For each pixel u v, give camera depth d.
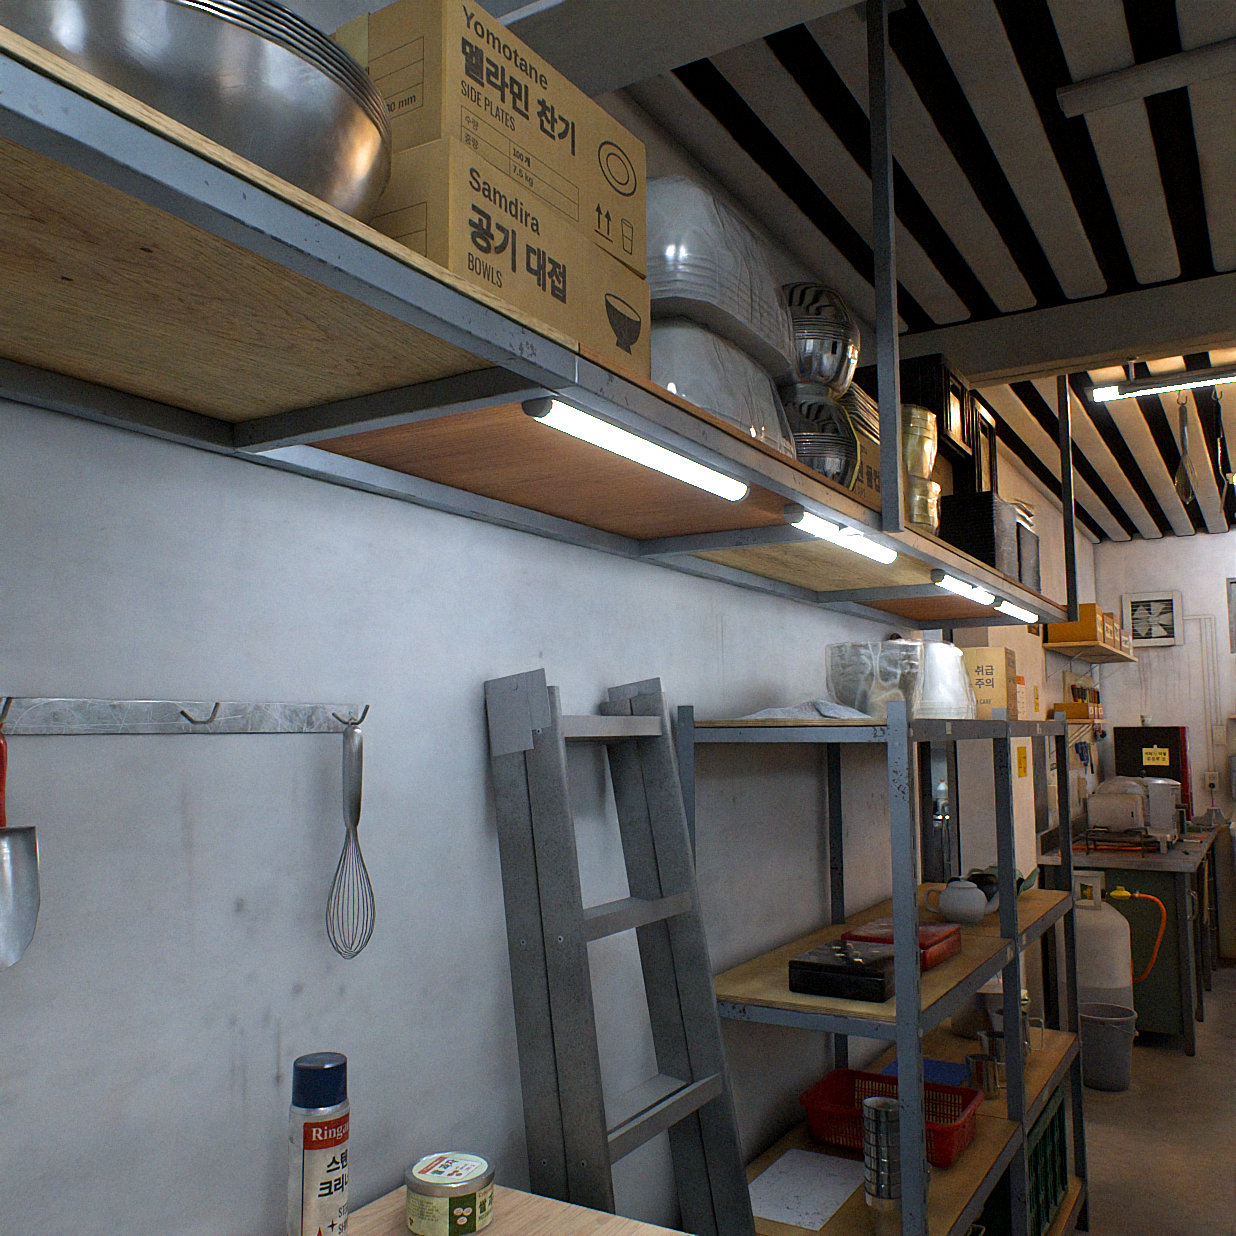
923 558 2.114
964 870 4.657
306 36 0.811
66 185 0.712
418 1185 1.308
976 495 2.704
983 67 2.111
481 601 1.695
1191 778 7.068
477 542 1.695
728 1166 1.812
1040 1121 2.903
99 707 1.133
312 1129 1.197
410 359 1.050
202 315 0.936
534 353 0.978
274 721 1.329
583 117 1.282
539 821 1.610
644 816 1.918
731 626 2.472
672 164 2.346
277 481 1.358
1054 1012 5.226
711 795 2.338
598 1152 1.495
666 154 2.325
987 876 3.069
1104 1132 4.011
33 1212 1.048
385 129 0.926
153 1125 1.163
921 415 2.532
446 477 1.539
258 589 1.323
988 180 2.648
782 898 2.633
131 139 0.635
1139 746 7.001
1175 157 2.548
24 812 1.063
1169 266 3.032
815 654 2.913
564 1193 1.514
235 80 0.779
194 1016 1.213
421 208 1.053
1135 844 5.273
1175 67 2.074
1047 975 5.384
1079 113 2.187
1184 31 2.008
